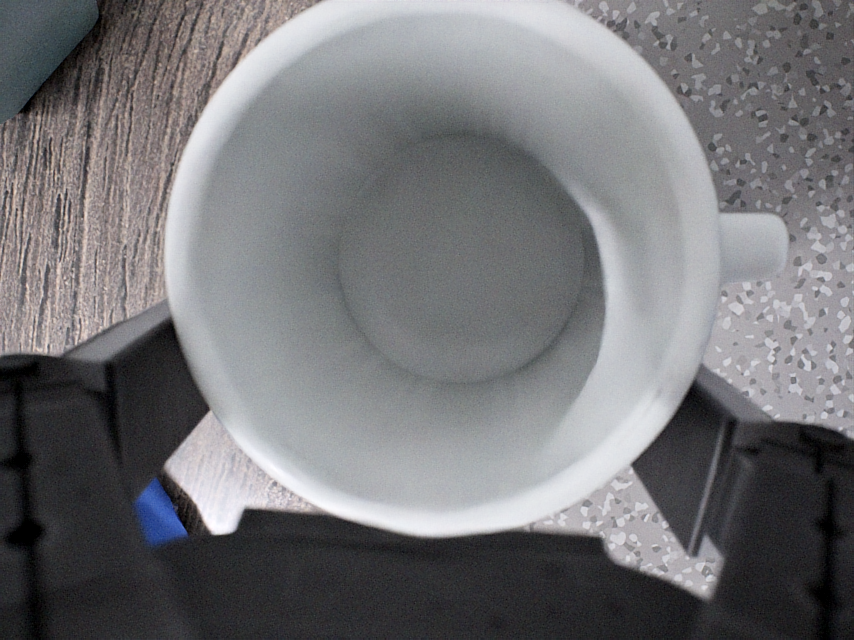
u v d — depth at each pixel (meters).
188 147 0.083
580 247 0.158
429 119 0.135
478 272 0.168
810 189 0.163
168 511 0.193
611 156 0.096
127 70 0.185
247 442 0.087
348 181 0.146
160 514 0.193
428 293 0.170
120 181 0.189
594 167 0.111
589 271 0.147
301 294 0.129
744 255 0.097
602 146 0.097
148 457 0.082
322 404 0.108
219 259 0.092
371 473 0.093
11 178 0.194
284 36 0.079
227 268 0.094
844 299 0.165
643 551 0.180
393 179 0.166
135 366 0.076
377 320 0.171
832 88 0.159
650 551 0.180
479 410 0.132
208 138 0.082
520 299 0.168
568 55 0.079
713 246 0.077
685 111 0.165
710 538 0.077
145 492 0.193
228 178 0.089
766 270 0.097
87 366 0.071
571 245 0.162
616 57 0.075
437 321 0.171
